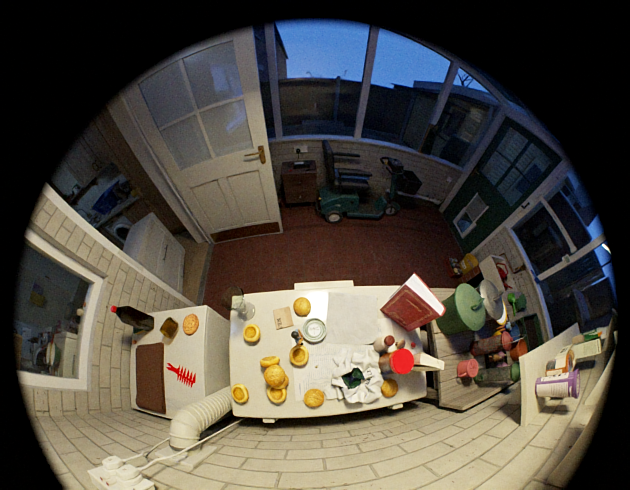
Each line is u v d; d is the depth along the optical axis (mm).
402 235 1929
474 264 1676
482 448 226
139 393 582
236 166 970
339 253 1812
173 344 685
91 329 436
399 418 661
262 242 1844
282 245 1831
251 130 702
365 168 1654
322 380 665
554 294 1739
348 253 1815
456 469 205
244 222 1629
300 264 1765
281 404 637
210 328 765
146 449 286
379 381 631
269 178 1153
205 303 1641
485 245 1457
